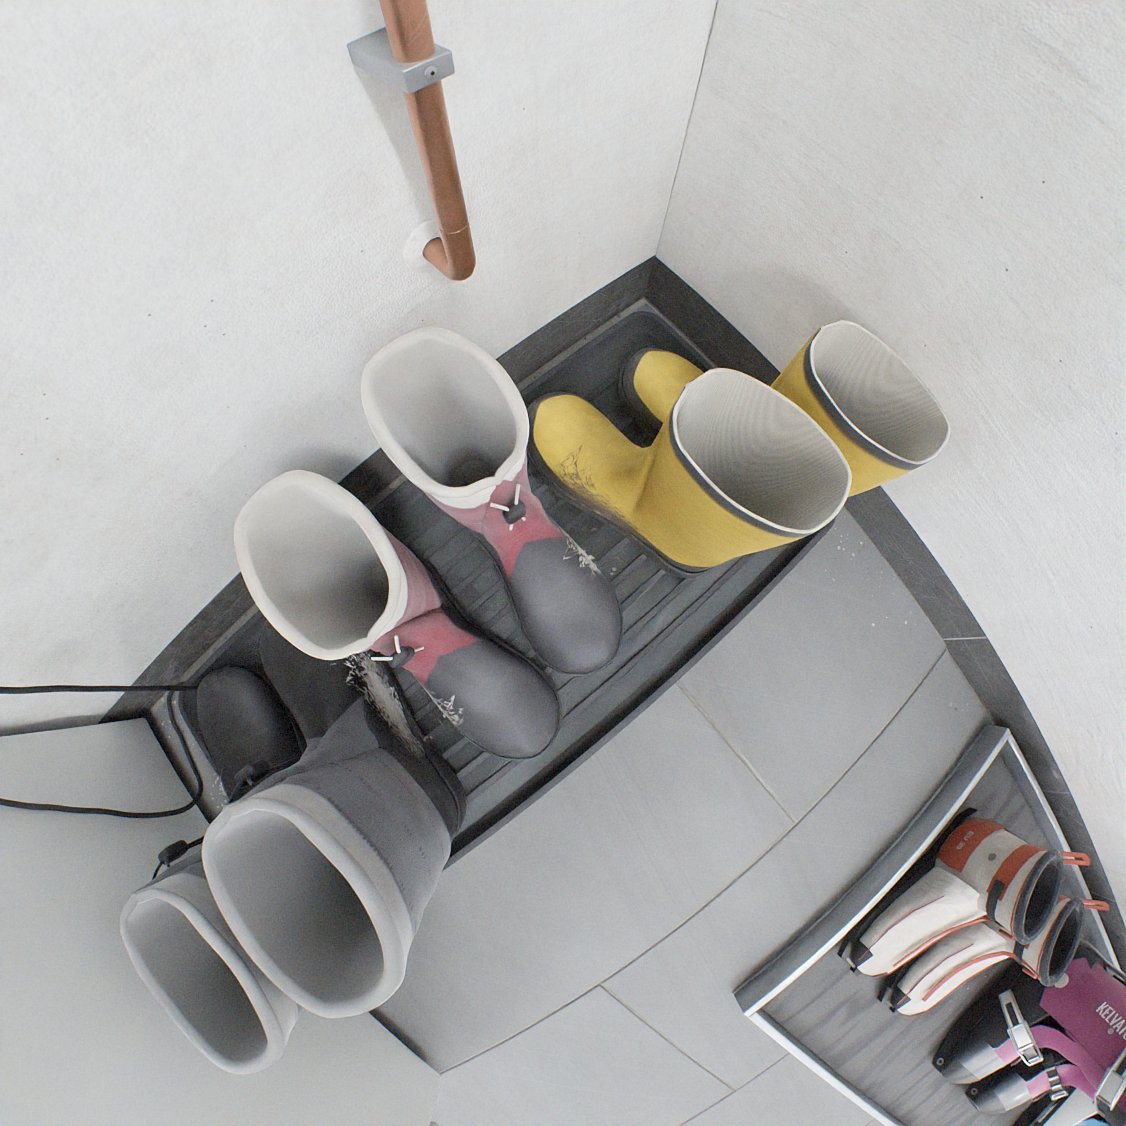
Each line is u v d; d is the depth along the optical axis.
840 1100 0.400
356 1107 0.290
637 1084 0.420
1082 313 0.182
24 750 0.286
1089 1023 0.240
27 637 0.256
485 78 0.202
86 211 0.123
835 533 0.540
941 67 0.151
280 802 0.226
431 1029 0.436
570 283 0.457
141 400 0.223
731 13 0.215
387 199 0.241
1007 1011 0.344
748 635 0.520
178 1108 0.172
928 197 0.224
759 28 0.213
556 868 0.478
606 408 0.556
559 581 0.460
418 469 0.293
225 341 0.242
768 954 0.454
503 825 0.465
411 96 0.153
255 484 0.369
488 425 0.396
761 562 0.529
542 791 0.472
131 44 0.084
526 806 0.469
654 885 0.474
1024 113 0.134
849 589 0.529
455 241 0.247
